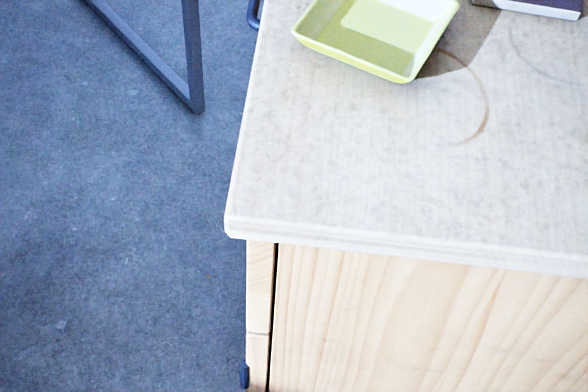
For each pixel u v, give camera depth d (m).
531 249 0.436
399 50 0.513
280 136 0.474
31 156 1.540
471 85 0.505
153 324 1.342
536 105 0.498
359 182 0.456
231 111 1.629
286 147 0.469
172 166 1.540
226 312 1.360
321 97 0.494
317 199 0.448
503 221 0.444
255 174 0.457
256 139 0.472
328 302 0.522
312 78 0.503
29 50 1.707
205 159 1.553
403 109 0.491
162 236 1.445
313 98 0.493
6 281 1.378
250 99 0.492
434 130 0.482
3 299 1.357
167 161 1.546
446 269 0.472
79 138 1.571
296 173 0.458
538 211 0.450
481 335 0.537
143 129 1.591
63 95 1.636
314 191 0.451
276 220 0.440
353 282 0.497
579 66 0.520
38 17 1.768
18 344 1.310
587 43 0.533
